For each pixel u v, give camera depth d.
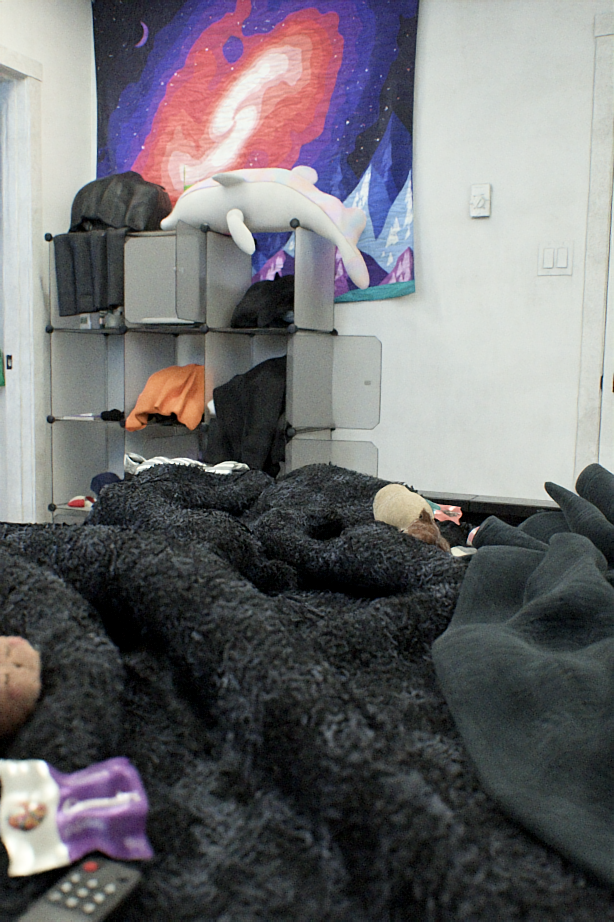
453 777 0.728
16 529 1.562
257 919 0.541
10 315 3.533
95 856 0.584
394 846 0.539
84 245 3.345
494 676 0.806
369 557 1.252
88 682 0.716
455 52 3.088
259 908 0.552
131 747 0.780
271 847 0.618
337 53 3.250
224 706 0.773
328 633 0.971
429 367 3.233
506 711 0.776
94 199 3.417
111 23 3.654
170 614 0.882
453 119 3.113
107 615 0.995
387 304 3.278
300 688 0.718
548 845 0.632
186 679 0.848
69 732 0.649
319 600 1.273
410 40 3.125
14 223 3.467
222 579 0.908
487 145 3.072
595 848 0.597
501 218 3.075
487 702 0.793
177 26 3.517
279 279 3.214
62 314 3.409
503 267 3.087
